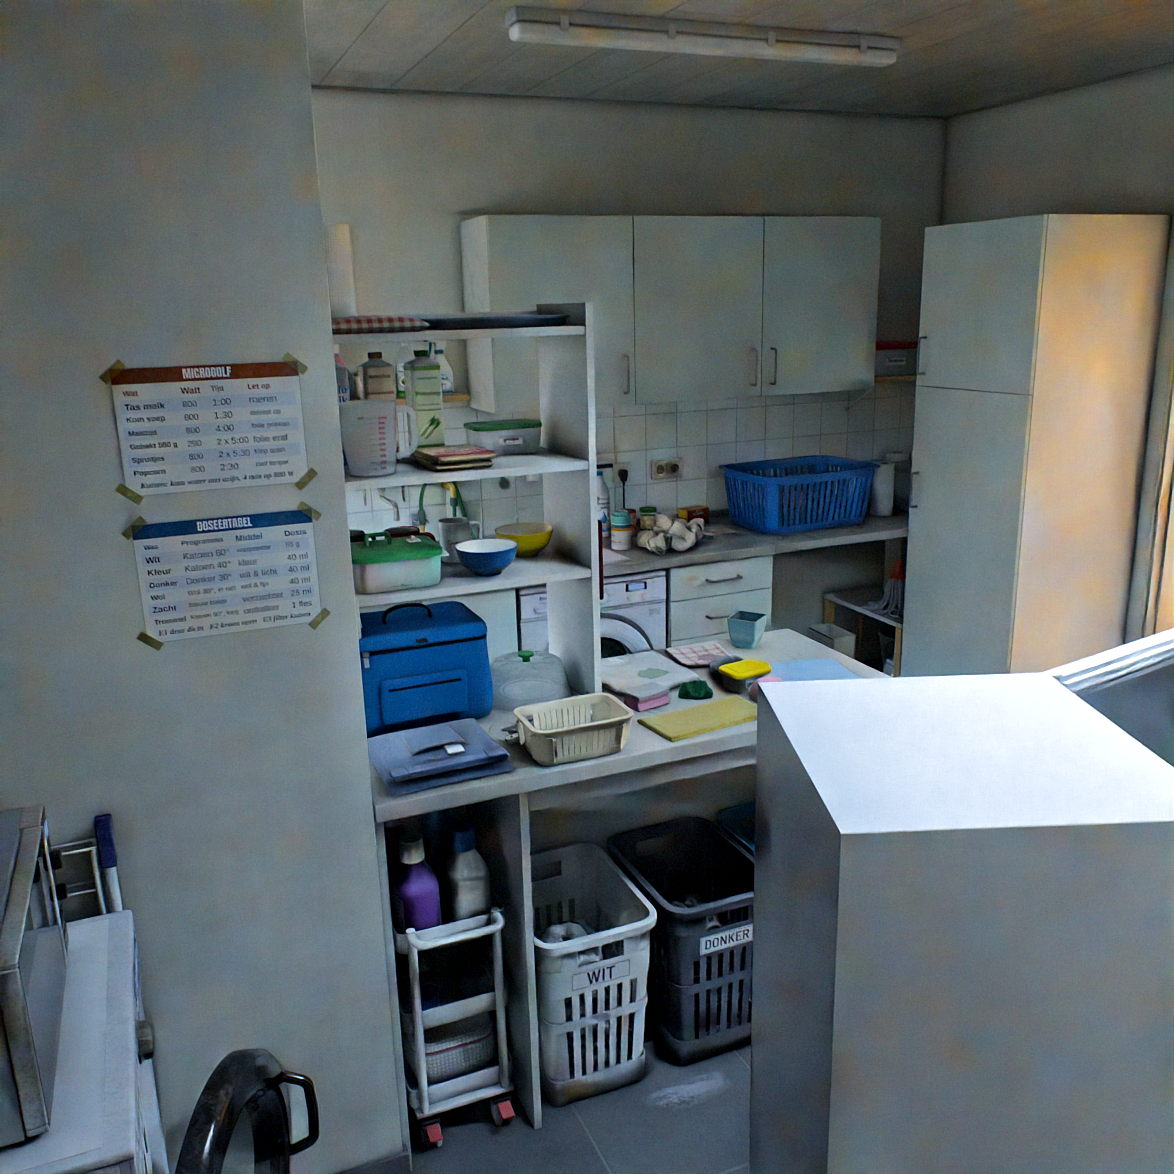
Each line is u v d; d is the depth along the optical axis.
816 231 4.236
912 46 3.360
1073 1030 1.253
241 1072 1.669
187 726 1.898
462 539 2.548
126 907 1.931
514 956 2.415
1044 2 2.890
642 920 2.446
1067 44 3.392
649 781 2.353
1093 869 1.197
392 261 3.961
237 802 1.967
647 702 2.527
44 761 1.817
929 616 4.367
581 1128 2.442
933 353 4.152
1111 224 3.699
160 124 1.665
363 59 3.331
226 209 1.729
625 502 4.566
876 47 3.224
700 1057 2.637
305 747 1.993
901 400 5.010
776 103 4.281
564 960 2.383
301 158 1.755
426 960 2.585
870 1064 1.257
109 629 1.809
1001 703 1.532
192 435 1.787
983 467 3.981
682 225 4.006
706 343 4.160
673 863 2.927
